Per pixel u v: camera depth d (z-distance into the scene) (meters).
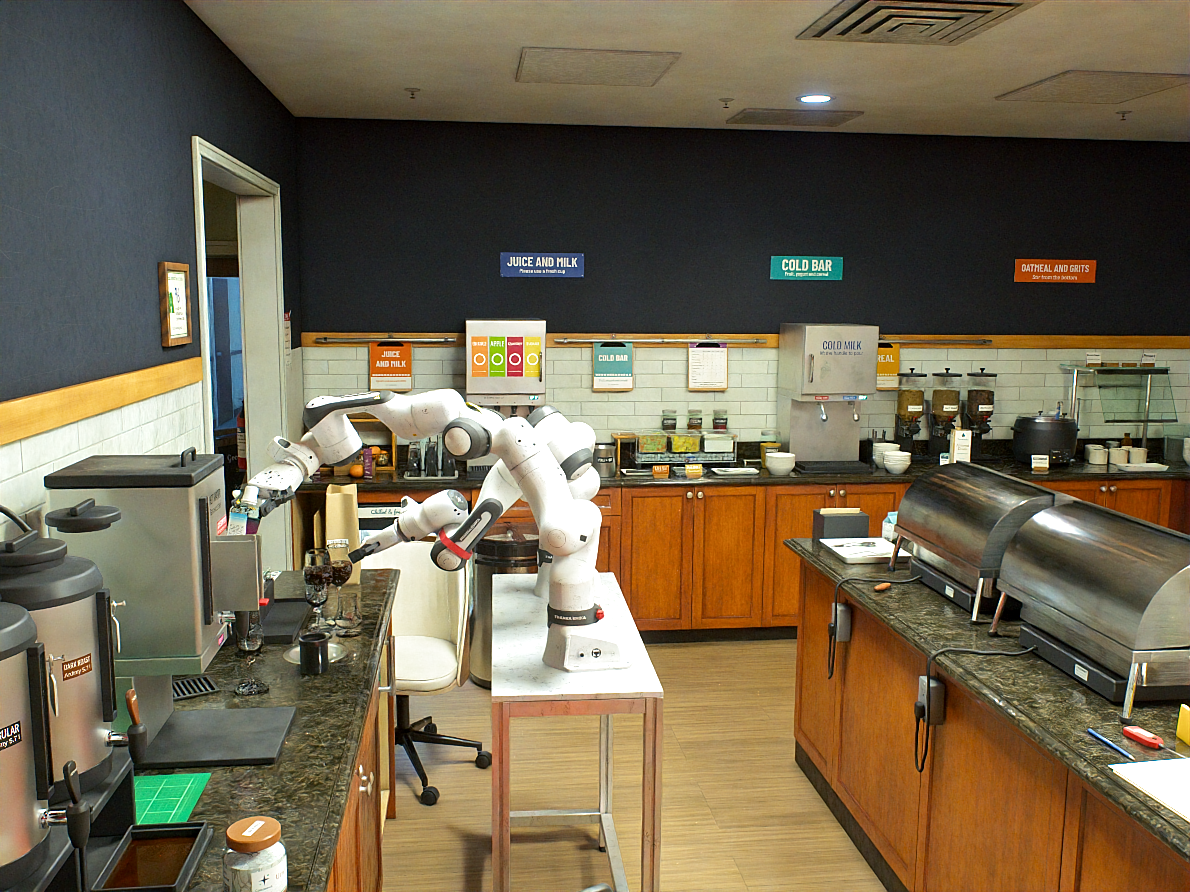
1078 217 6.072
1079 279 6.123
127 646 2.006
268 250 4.862
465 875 3.332
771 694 4.870
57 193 2.272
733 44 3.822
